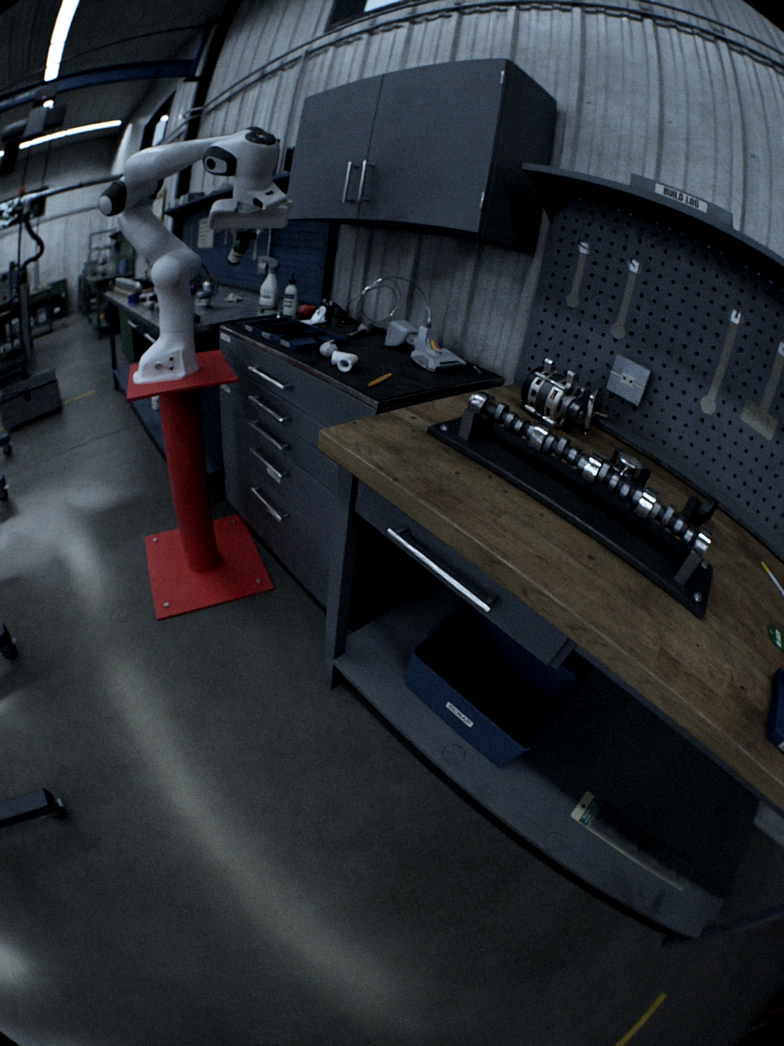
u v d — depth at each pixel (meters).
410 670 1.075
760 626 0.487
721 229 0.405
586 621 0.472
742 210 0.424
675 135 0.431
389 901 0.756
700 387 0.770
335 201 1.039
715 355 0.682
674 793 0.829
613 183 0.532
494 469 0.716
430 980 0.529
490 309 1.174
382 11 0.568
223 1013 0.323
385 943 0.639
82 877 0.550
